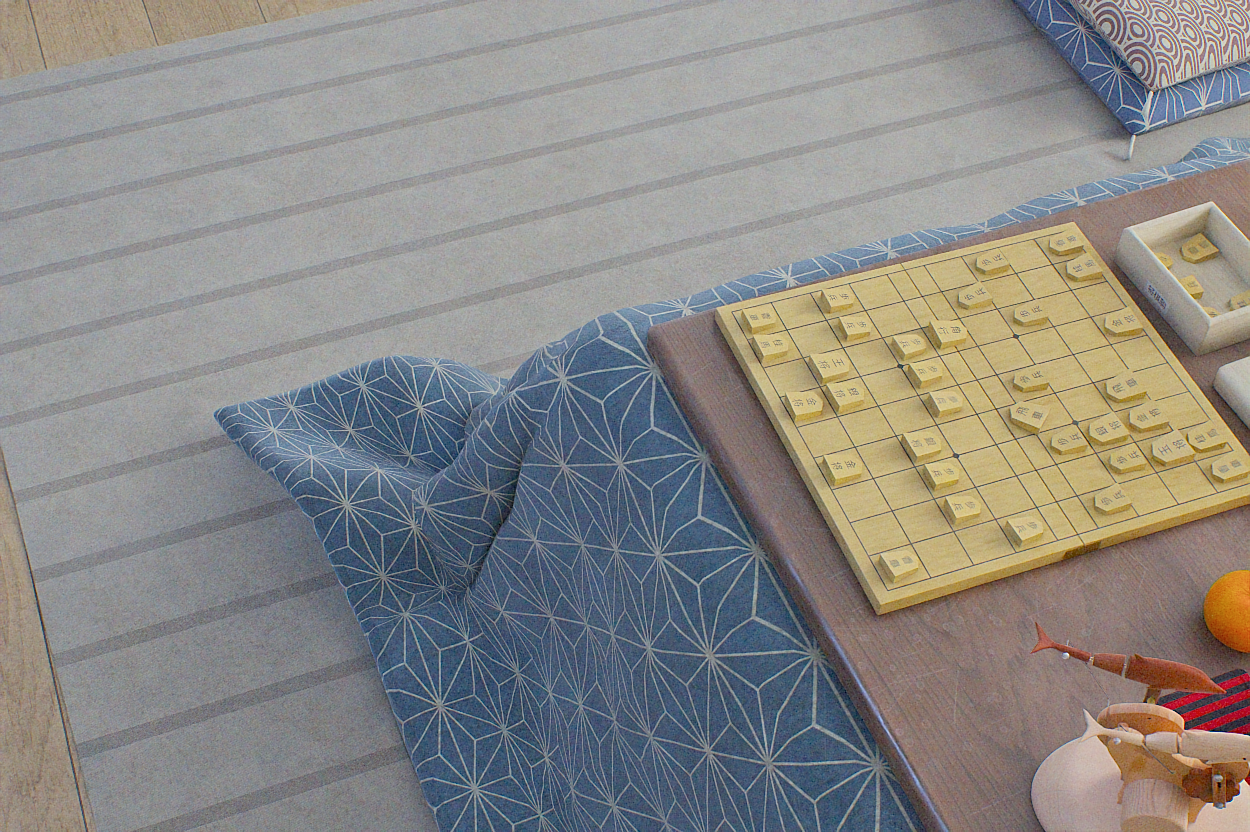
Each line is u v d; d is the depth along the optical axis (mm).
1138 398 1535
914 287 1610
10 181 2253
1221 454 1500
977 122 2410
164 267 2168
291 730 1767
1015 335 1577
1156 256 1615
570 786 1654
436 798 1694
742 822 1416
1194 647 1391
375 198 2262
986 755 1321
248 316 2122
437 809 1687
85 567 1880
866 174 2332
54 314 2110
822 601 1404
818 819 1345
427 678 1771
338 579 1832
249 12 2499
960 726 1336
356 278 2170
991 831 1281
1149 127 2379
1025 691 1358
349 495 1820
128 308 2121
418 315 2135
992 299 1605
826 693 1386
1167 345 1599
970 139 2387
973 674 1366
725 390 1541
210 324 2111
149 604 1854
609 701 1603
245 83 2394
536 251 2213
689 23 2520
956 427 1506
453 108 2380
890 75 2466
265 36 2460
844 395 1513
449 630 1793
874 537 1427
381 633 1790
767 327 1567
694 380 1546
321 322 2121
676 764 1491
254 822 1701
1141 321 1596
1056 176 2347
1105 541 1442
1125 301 1611
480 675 1778
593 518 1628
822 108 2414
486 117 2371
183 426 2009
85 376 2050
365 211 2246
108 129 2324
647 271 2199
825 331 1570
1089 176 2350
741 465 1488
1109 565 1439
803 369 1540
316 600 1867
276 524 1928
